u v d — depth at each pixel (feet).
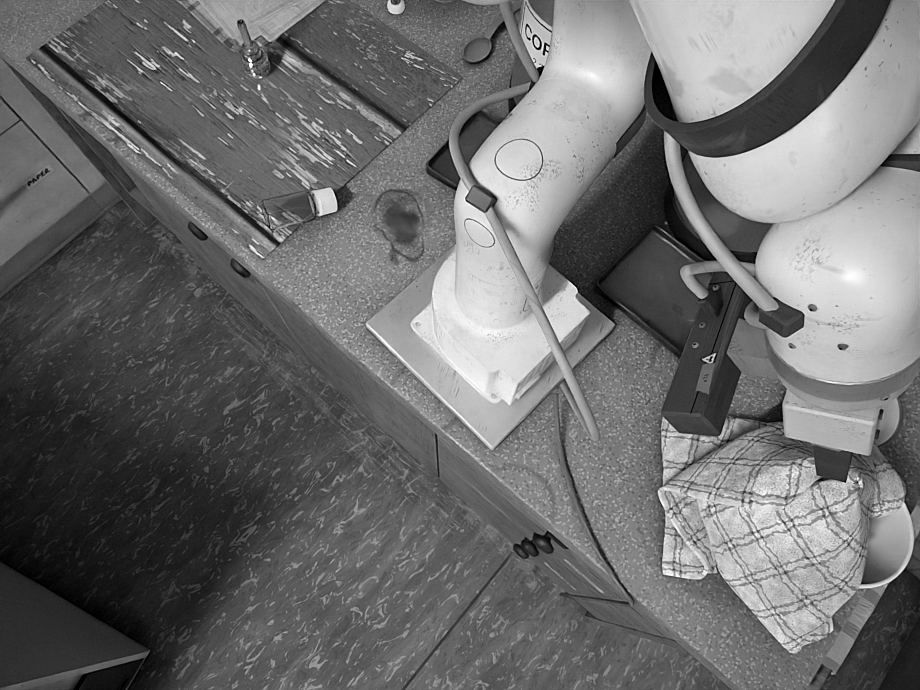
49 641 3.791
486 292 1.684
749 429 2.066
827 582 1.655
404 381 2.180
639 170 2.484
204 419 5.187
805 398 1.168
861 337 0.933
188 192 2.440
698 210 1.010
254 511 4.929
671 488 1.890
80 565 4.790
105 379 5.309
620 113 1.427
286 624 4.645
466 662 4.555
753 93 0.729
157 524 4.895
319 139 2.527
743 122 0.728
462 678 4.519
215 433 5.146
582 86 1.400
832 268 0.894
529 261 1.501
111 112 2.575
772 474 1.620
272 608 4.683
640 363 2.202
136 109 2.580
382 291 2.300
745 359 1.271
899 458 2.085
